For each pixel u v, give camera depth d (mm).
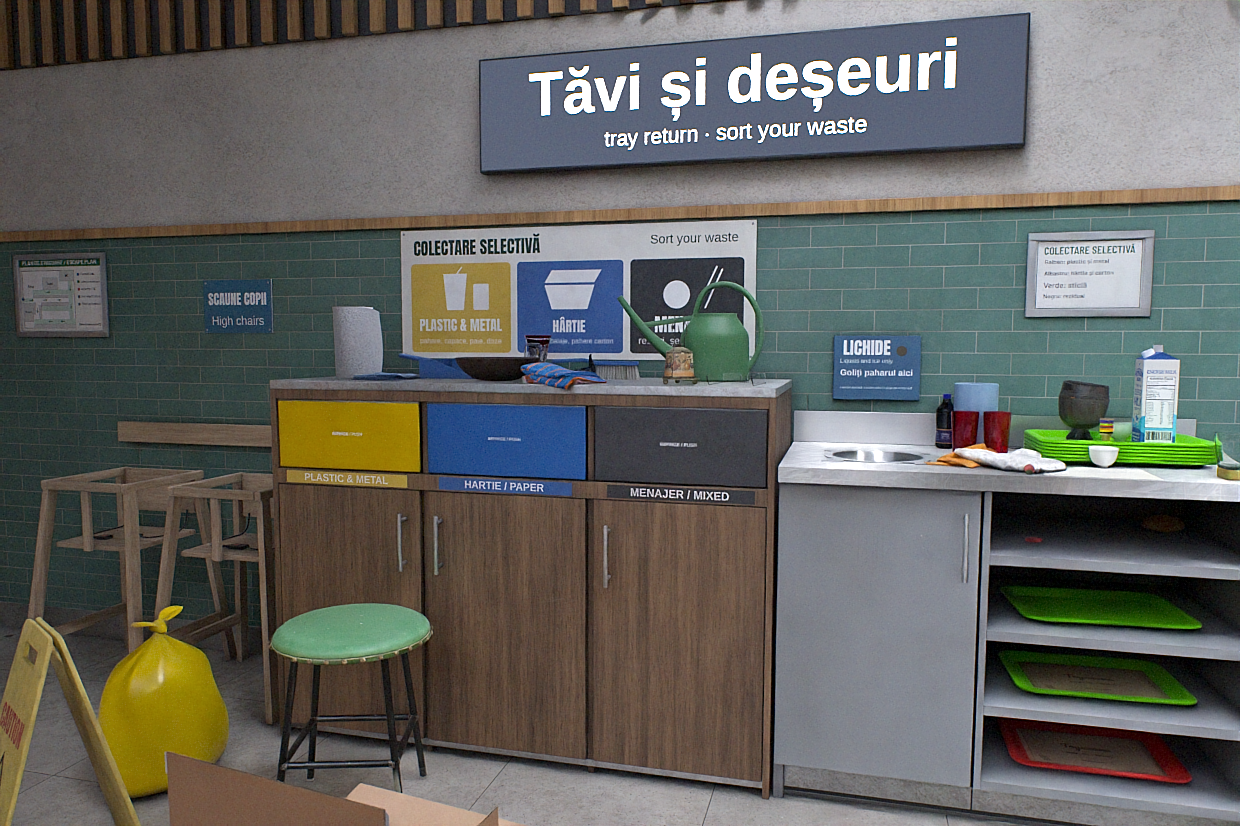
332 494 2622
